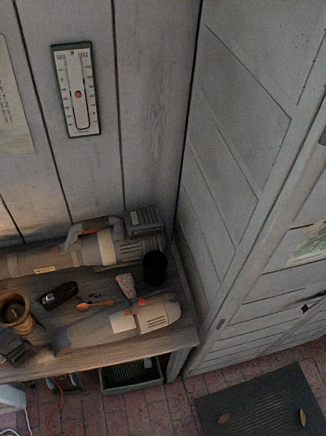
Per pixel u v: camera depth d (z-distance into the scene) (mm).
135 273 1000
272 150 425
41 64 605
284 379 1519
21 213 933
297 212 450
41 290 943
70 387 1459
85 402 1421
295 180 390
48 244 1051
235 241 613
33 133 729
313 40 303
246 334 995
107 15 563
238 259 611
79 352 833
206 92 628
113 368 1501
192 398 1459
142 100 734
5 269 876
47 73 624
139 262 1015
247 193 524
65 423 1355
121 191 967
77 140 779
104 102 714
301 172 377
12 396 1185
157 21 594
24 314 765
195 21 611
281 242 510
